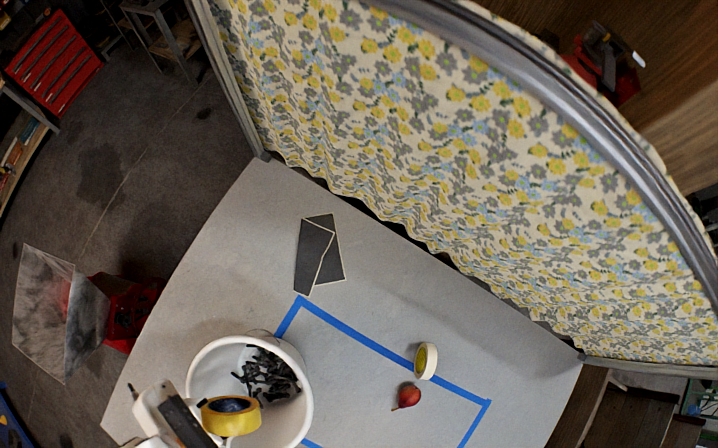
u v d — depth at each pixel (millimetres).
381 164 619
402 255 881
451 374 798
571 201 358
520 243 532
